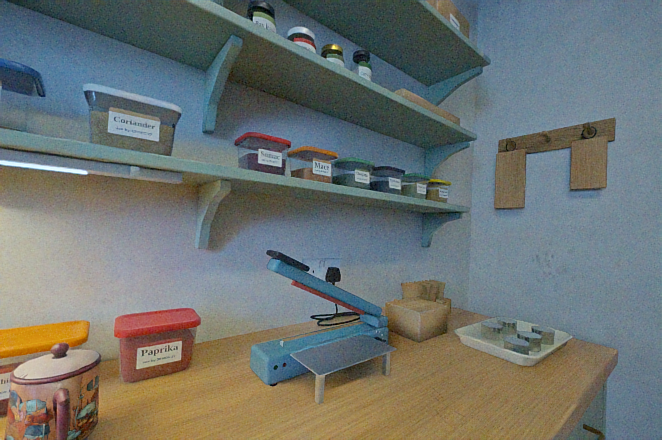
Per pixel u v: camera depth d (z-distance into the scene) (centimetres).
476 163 153.3
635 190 106.6
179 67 67.0
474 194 153.2
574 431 57.6
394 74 114.2
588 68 119.1
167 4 48.9
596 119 116.3
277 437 39.8
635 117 107.6
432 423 44.2
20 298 51.6
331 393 50.9
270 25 65.7
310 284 59.1
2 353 40.2
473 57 105.1
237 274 75.9
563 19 126.6
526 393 54.0
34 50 52.3
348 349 57.0
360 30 93.6
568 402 51.6
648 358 101.9
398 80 115.7
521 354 64.4
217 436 39.4
